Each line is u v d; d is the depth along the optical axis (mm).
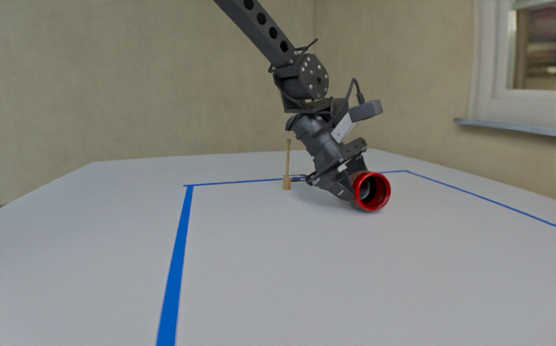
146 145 1729
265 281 225
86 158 1661
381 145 1168
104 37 1444
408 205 396
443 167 692
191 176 623
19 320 158
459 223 316
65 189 530
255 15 284
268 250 279
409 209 379
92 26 1402
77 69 1467
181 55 1591
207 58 1632
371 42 1128
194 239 307
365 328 163
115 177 632
